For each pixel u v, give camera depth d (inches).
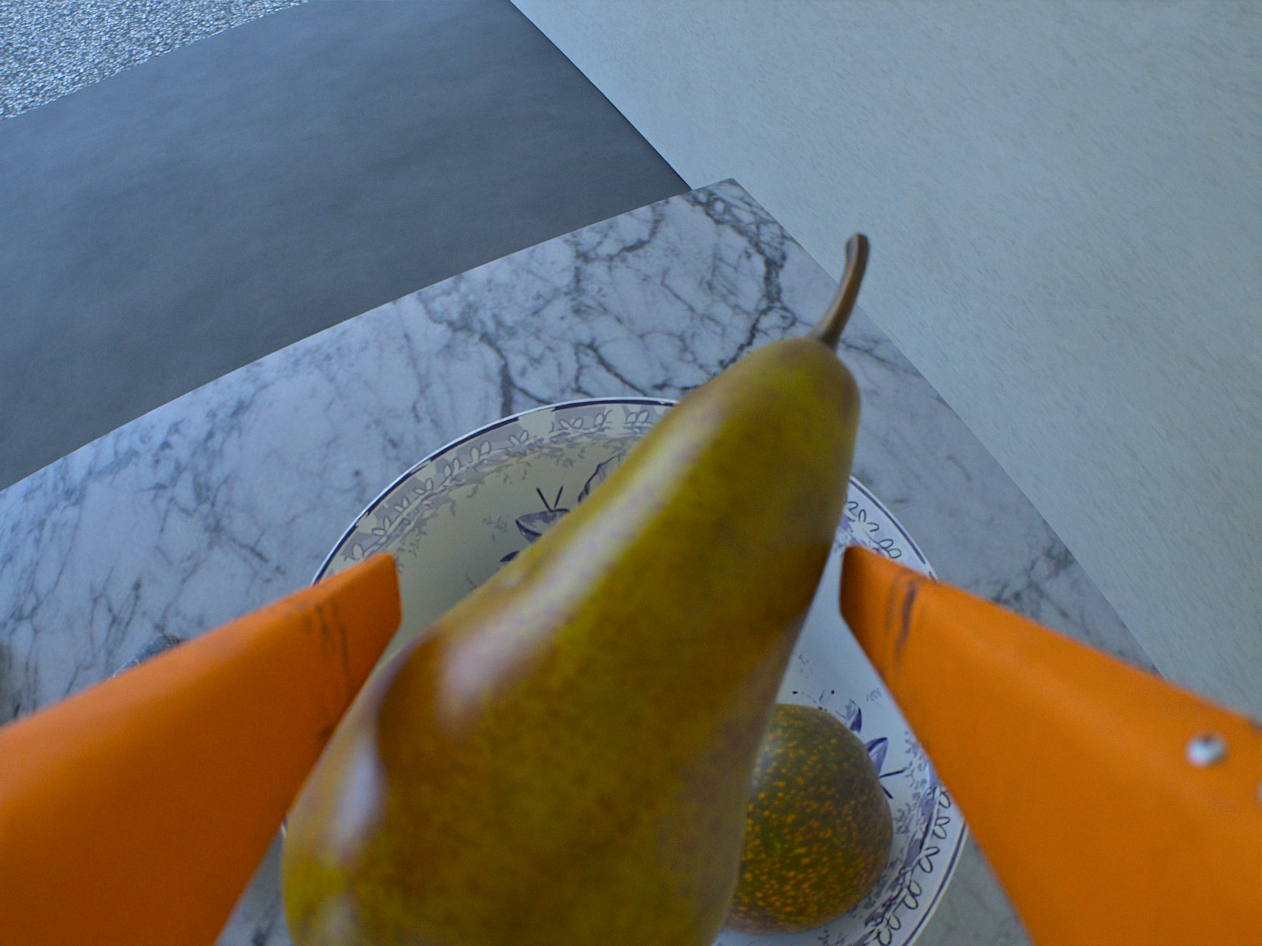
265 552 13.26
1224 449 24.95
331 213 60.52
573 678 3.49
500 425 11.01
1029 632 2.59
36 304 56.34
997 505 13.83
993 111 29.19
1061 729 2.01
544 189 61.53
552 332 15.99
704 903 3.49
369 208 60.69
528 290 16.65
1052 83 25.50
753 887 7.15
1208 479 26.23
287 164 64.79
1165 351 26.17
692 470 3.96
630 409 11.22
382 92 71.02
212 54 79.37
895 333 43.82
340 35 79.18
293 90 72.44
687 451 4.03
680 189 61.53
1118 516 32.16
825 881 7.07
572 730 3.39
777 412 4.13
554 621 3.66
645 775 3.41
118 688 2.08
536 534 11.83
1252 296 21.32
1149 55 20.89
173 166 66.06
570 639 3.59
